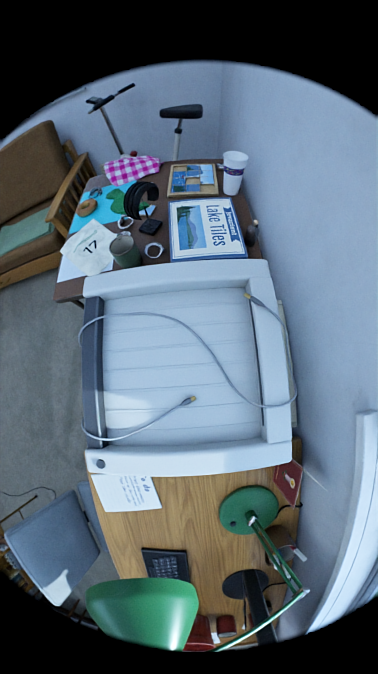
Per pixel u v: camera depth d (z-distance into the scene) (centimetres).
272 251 57.1
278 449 27.3
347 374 29.9
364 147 12.1
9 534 26.3
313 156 23.6
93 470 26.4
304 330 44.9
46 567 30.1
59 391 119.0
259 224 63.4
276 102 22.9
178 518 41.7
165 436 31.0
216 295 34.5
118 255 46.2
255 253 56.8
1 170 50.8
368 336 24.1
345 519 24.6
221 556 39.5
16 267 105.2
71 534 50.7
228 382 32.4
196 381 32.3
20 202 83.5
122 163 57.0
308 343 43.6
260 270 31.4
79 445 113.9
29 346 123.4
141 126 78.2
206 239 51.9
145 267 31.3
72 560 42.8
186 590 11.2
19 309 128.1
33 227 90.7
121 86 39.6
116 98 48.8
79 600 80.5
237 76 28.8
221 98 58.5
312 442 42.0
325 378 37.2
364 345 25.1
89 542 57.6
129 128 77.6
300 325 46.7
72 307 127.9
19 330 125.3
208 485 43.3
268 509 40.4
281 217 45.6
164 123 79.0
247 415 31.6
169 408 31.6
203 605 35.0
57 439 113.9
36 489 106.2
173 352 33.0
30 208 97.7
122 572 37.4
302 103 16.2
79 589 86.9
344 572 17.1
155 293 34.4
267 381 29.0
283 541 33.5
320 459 37.6
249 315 34.0
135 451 27.7
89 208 56.4
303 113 18.2
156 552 38.3
